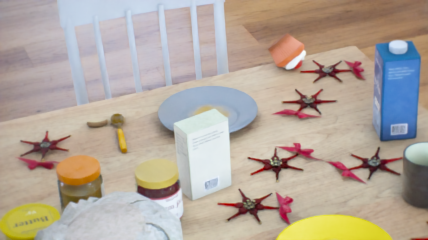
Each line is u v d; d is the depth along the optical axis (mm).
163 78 3853
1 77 3913
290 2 4349
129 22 2527
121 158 2073
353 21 4175
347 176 1971
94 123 2168
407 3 4289
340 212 1892
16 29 4248
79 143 2126
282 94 2256
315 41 4046
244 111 2179
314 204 1916
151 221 1644
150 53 4023
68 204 1694
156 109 2226
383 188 1949
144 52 4032
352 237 1817
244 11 4297
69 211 1680
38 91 3812
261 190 1960
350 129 2125
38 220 1788
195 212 1911
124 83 3834
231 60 3947
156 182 1811
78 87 2550
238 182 1985
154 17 4287
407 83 2016
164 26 2556
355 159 2033
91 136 2147
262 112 2197
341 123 2146
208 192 1952
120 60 3986
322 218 1846
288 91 2265
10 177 2034
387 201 1914
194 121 1896
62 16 2471
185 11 4322
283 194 1946
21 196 1979
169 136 2133
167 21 4251
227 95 2233
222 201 1936
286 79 2310
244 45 4044
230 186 1975
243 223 1877
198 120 1899
